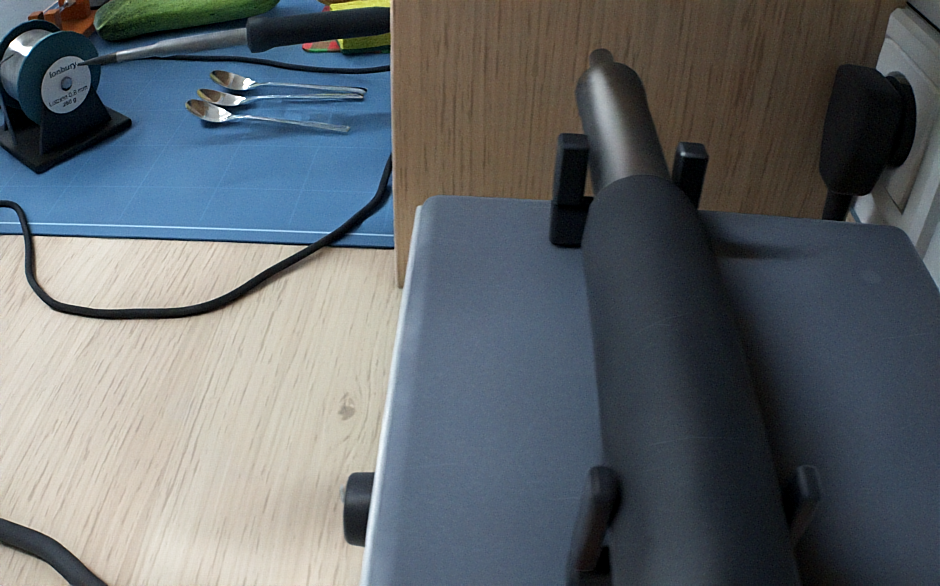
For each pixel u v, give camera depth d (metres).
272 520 0.290
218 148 0.495
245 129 0.514
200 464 0.308
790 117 0.327
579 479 0.173
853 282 0.230
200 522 0.286
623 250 0.174
